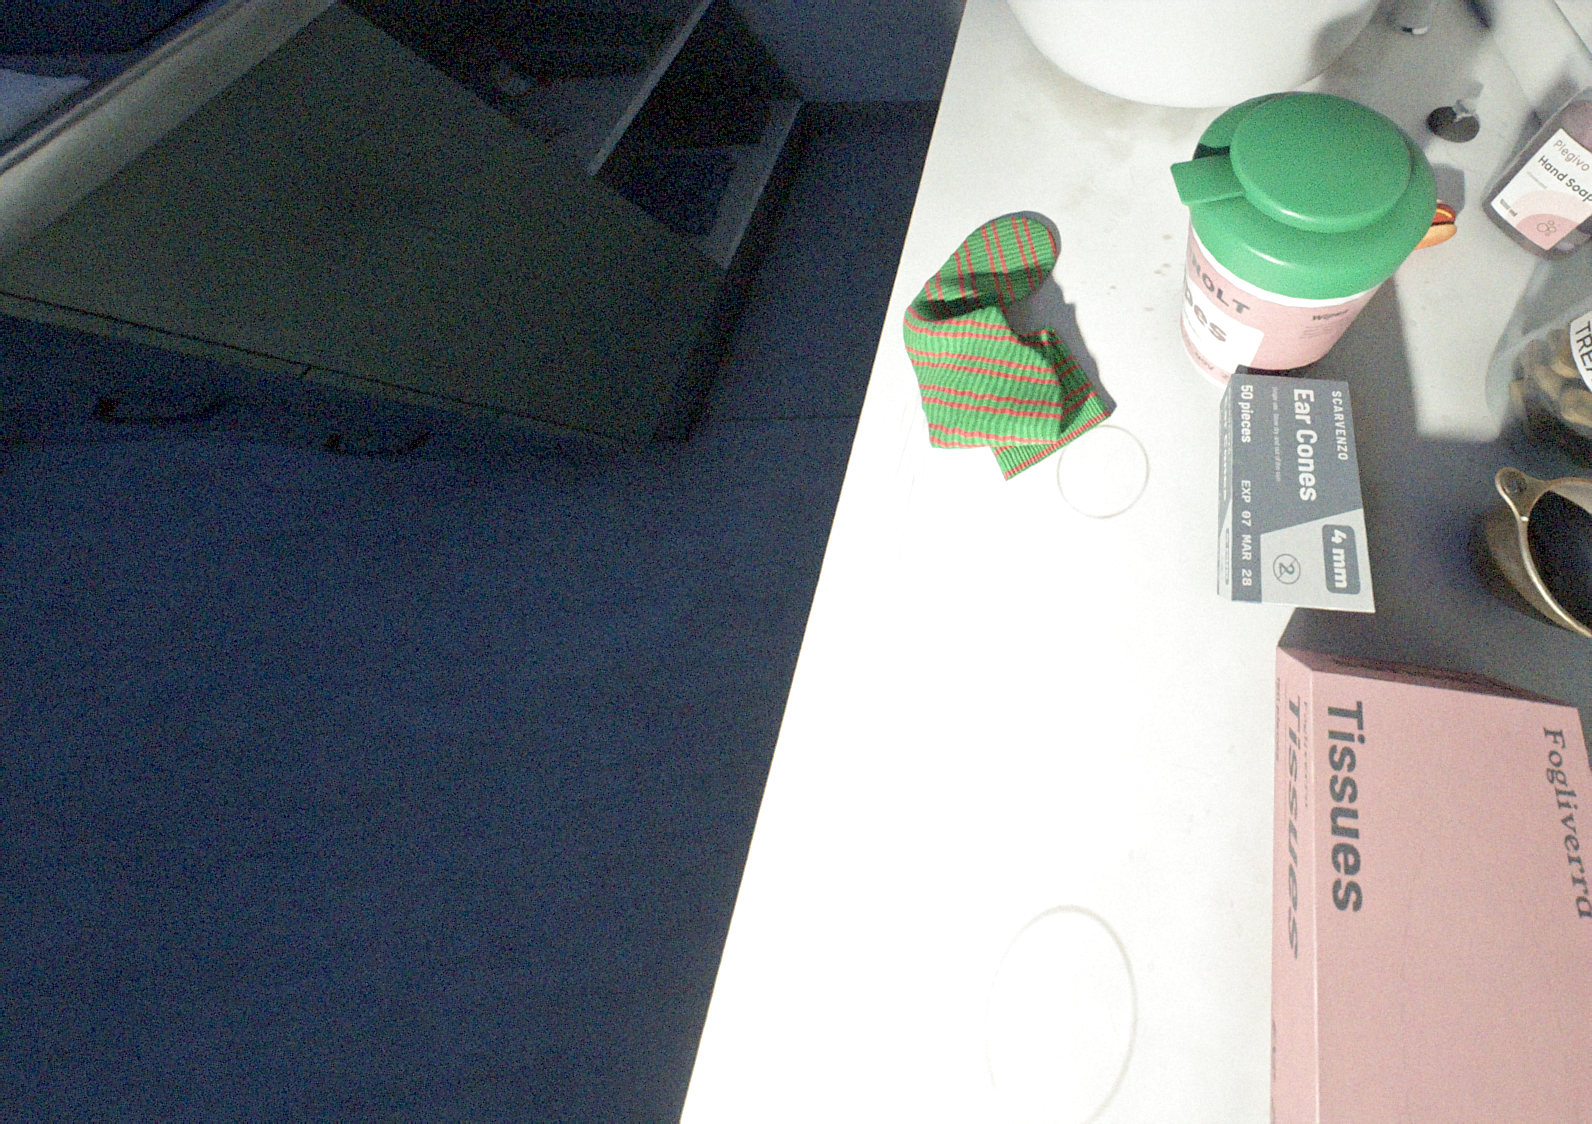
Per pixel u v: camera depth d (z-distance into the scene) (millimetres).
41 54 541
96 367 589
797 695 261
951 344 332
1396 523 304
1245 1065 205
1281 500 253
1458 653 273
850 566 290
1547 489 247
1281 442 266
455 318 785
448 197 781
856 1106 199
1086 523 302
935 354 335
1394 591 287
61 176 487
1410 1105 158
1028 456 315
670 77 1497
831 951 219
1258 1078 204
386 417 791
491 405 825
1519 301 380
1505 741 201
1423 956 173
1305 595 233
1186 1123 198
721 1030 208
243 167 604
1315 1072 161
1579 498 267
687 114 1471
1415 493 313
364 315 694
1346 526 247
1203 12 336
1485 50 524
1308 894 184
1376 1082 160
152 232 548
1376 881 181
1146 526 302
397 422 816
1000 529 300
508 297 851
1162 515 305
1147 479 315
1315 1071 161
